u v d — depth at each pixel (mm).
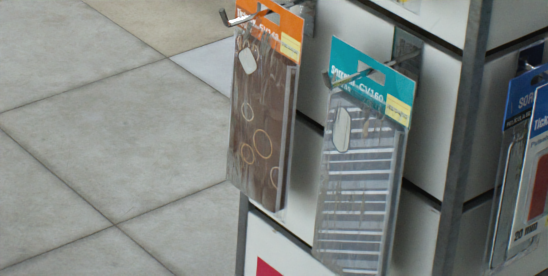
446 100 1080
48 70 2980
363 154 1107
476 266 1163
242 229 1357
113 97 2884
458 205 1104
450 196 1100
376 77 1142
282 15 1157
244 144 1238
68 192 2568
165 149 2709
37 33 3131
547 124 1068
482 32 1034
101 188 2582
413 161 1130
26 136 2739
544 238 1219
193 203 2545
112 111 2834
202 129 2778
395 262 1180
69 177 2612
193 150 2708
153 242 2433
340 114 1118
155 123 2795
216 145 2726
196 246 2425
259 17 1166
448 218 1108
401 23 1113
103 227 2471
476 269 1165
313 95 1217
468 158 1087
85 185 2590
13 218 2488
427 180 1121
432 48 1080
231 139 1254
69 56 3038
